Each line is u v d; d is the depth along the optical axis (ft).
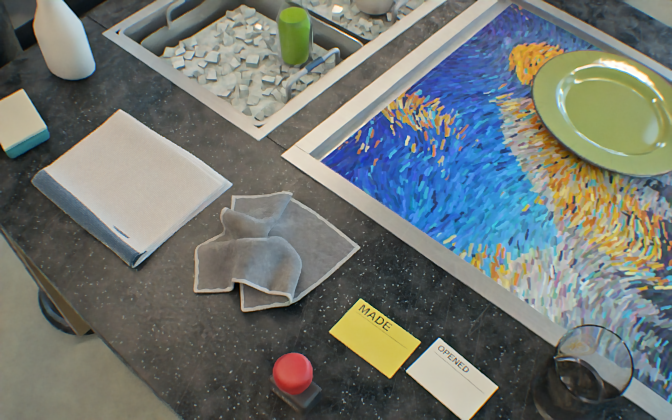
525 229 2.579
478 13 3.388
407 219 2.609
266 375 2.166
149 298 2.343
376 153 2.824
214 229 2.533
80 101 2.983
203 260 2.424
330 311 2.317
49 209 2.590
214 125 2.876
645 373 2.182
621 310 2.345
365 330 2.263
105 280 2.387
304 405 2.004
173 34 3.541
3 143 2.698
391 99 3.035
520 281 2.431
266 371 2.175
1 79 3.100
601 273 2.449
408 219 2.609
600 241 2.542
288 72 3.395
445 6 3.437
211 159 2.753
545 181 2.733
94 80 3.073
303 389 1.949
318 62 3.086
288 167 2.726
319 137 2.817
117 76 3.087
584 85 3.072
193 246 2.484
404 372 2.173
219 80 3.359
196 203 2.576
